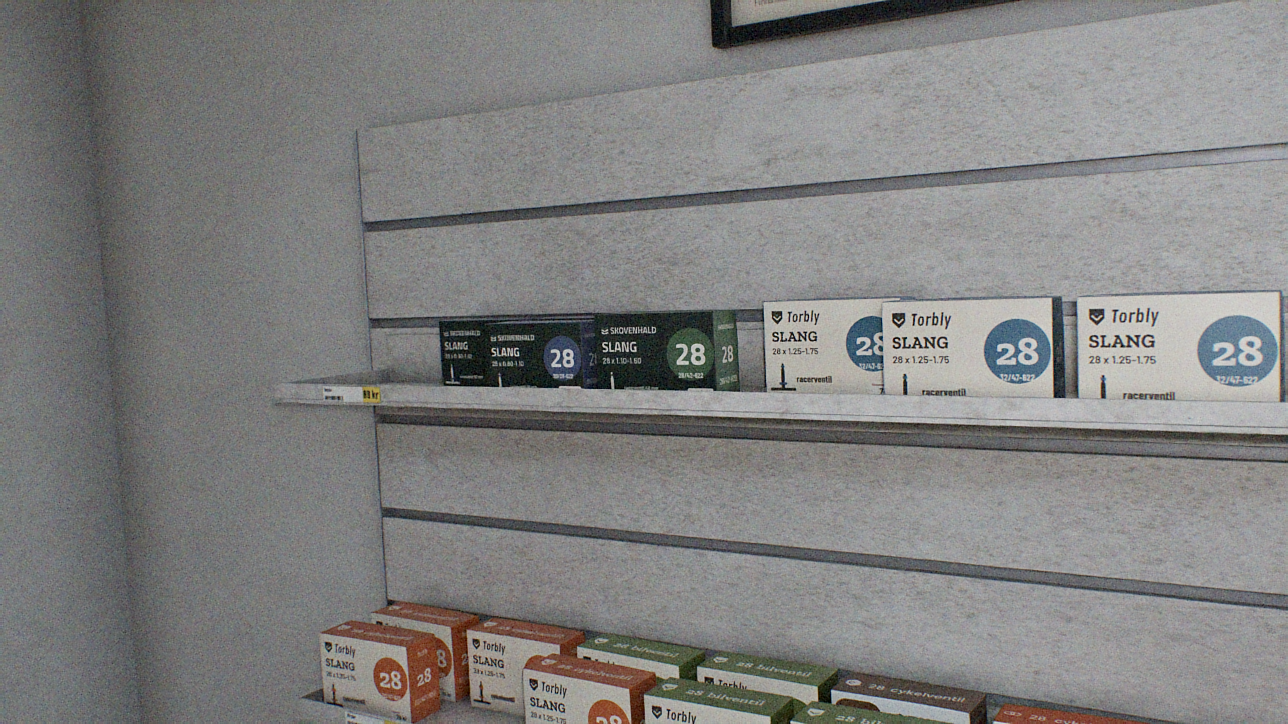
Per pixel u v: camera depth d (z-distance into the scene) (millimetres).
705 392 810
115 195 1429
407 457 1177
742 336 956
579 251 1039
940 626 889
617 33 1018
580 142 1027
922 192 866
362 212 1180
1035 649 852
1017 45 819
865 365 836
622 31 1015
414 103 1153
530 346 920
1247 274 755
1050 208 817
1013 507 851
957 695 851
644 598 1035
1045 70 811
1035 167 830
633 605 1043
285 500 1312
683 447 999
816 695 884
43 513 1394
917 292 875
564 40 1049
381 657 1040
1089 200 803
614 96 1003
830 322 847
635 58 1011
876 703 855
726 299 963
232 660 1390
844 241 902
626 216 1008
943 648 890
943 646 890
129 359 1445
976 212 845
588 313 1041
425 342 1146
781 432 958
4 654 1354
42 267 1393
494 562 1127
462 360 1051
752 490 966
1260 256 750
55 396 1407
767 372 877
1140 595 809
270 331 1299
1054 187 815
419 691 1040
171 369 1401
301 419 1285
